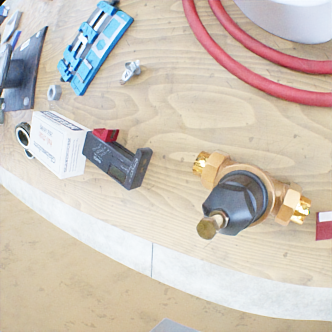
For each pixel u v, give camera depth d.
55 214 2.095
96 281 0.213
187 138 0.300
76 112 0.404
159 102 0.313
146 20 0.303
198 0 0.257
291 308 1.064
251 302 1.202
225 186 0.177
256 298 1.183
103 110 0.368
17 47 0.567
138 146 0.342
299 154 0.233
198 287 1.377
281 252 0.257
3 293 0.144
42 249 0.248
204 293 1.361
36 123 0.399
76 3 0.382
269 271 0.267
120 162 0.330
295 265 0.248
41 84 0.465
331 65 0.179
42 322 0.133
